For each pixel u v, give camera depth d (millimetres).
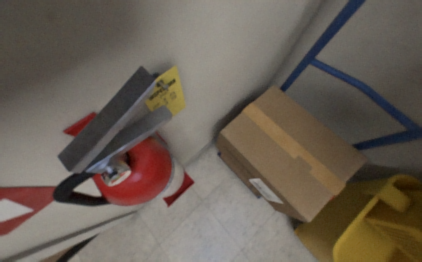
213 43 286
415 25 450
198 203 954
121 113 139
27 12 124
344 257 814
